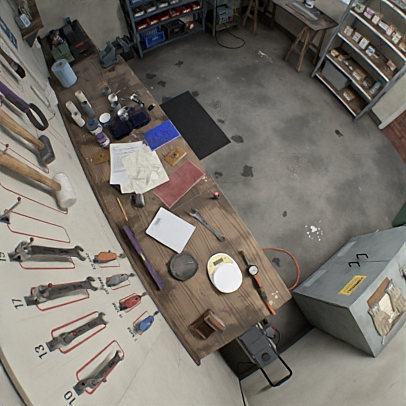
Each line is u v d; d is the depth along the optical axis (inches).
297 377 50.61
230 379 55.57
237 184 89.12
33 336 10.15
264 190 88.38
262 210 86.31
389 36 56.31
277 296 45.17
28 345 9.31
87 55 66.70
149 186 51.79
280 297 45.09
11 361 7.48
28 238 15.58
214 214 50.04
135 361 19.19
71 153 42.83
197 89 101.86
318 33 94.96
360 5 56.54
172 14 93.54
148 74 105.26
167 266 47.23
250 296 45.34
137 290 34.67
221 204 50.61
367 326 39.37
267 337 58.83
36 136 27.84
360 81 82.33
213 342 42.85
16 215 15.41
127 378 15.86
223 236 48.28
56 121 42.84
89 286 17.91
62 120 54.53
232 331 43.42
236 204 87.04
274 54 109.40
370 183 88.89
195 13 107.68
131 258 45.09
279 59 108.30
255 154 92.48
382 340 38.04
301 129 95.87
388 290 40.51
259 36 113.91
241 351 72.58
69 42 70.19
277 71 105.58
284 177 89.76
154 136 54.92
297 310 76.04
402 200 86.53
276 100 100.14
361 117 98.64
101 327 18.17
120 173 52.79
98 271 25.46
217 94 100.93
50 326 12.18
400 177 89.70
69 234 23.65
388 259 44.84
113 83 60.63
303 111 98.62
